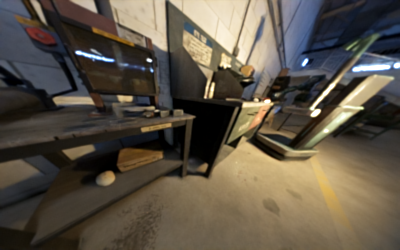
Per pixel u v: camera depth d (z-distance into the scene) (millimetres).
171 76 715
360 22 2988
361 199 686
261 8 1064
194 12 638
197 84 531
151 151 572
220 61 1005
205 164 916
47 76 392
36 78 378
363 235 491
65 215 318
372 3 2535
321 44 5738
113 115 354
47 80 396
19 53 334
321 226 515
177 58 597
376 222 553
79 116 310
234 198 624
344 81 3628
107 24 261
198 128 727
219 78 1001
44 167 517
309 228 502
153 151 573
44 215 314
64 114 319
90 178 454
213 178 765
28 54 345
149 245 405
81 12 228
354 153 1376
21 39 326
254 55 1481
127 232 438
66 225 297
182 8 586
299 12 1854
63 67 259
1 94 230
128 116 341
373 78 599
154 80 398
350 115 755
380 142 1935
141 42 325
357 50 618
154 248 399
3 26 300
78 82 453
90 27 237
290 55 3102
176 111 408
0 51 313
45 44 211
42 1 195
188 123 450
